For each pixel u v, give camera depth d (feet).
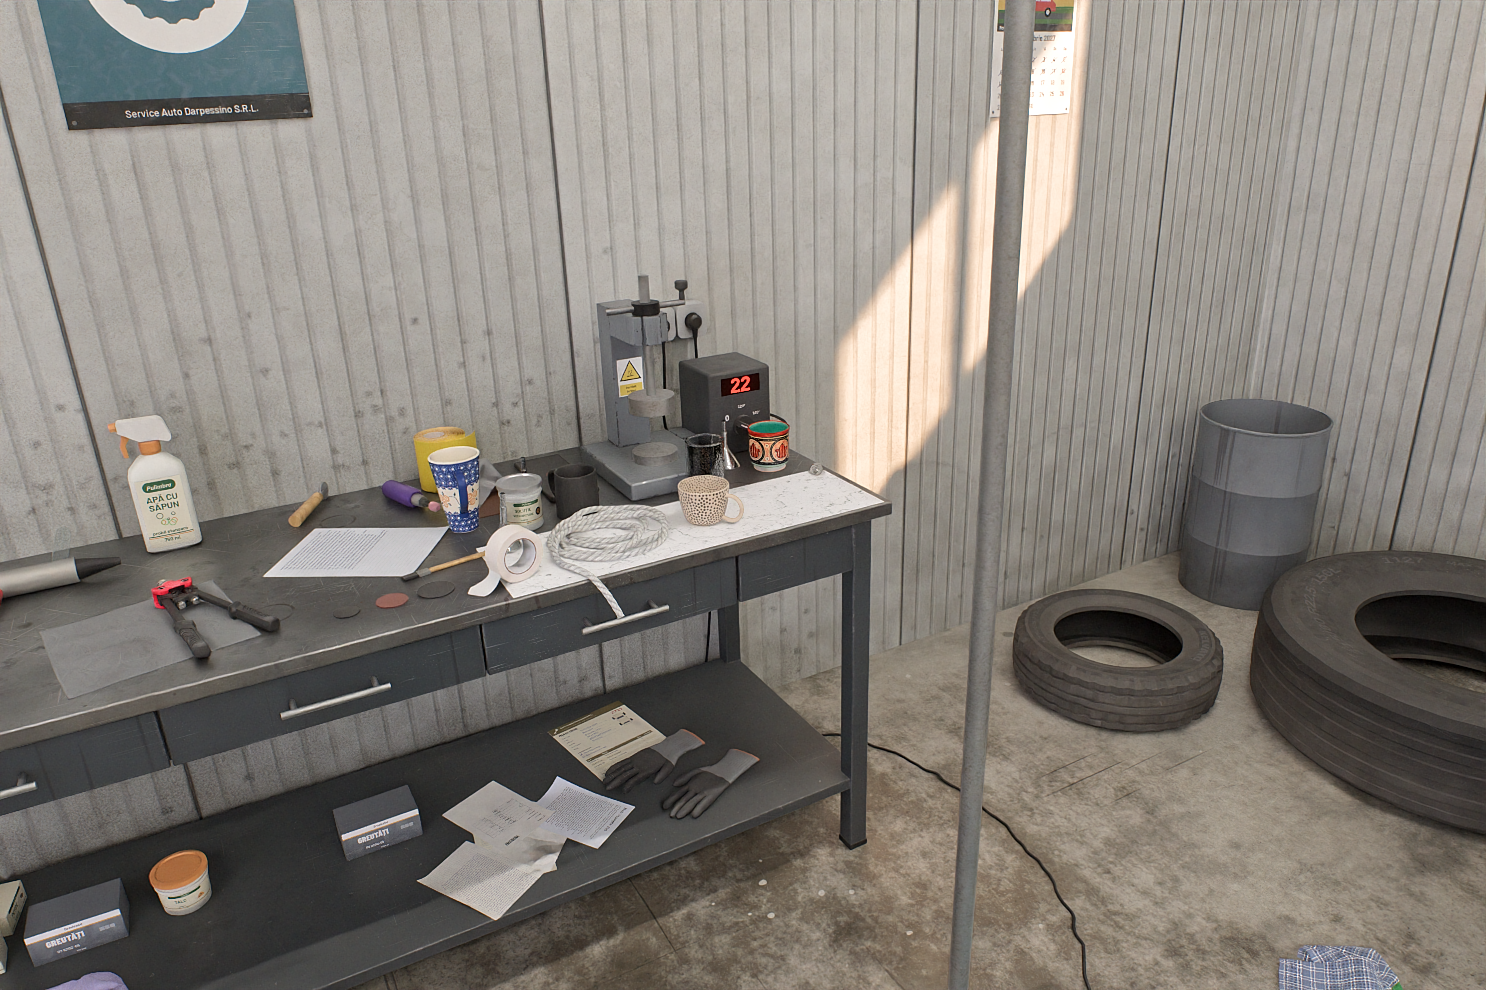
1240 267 11.410
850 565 6.891
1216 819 7.936
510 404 7.728
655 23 7.361
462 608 5.536
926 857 7.677
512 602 5.609
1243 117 10.681
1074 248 10.070
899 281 9.148
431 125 6.840
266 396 6.864
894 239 8.980
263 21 6.163
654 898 7.382
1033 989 6.509
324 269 6.795
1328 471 11.537
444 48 6.730
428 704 8.172
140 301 6.327
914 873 7.524
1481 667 9.464
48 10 5.637
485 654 5.751
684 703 8.574
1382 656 8.315
